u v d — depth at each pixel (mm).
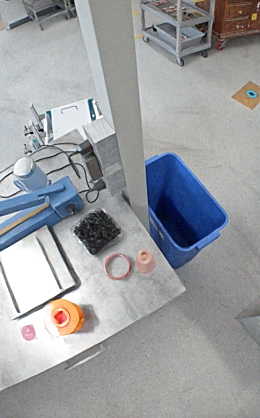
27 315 710
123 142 596
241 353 1352
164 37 2455
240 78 2364
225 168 1907
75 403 1303
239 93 2260
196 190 1215
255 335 1248
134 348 1433
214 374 1318
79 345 664
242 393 1243
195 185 1199
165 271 736
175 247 1043
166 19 2116
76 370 1395
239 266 1586
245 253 1617
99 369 1391
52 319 626
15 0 3079
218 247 1654
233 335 1406
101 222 773
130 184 774
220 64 2484
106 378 1364
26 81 2645
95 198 859
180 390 1297
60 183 757
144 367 1378
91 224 768
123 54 396
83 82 2505
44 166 938
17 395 1330
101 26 332
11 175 937
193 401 1259
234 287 1532
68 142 972
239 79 2357
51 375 1387
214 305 1499
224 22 2179
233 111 2159
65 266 733
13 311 684
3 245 764
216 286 1548
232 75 2390
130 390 1323
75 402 1305
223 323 1445
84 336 674
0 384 619
